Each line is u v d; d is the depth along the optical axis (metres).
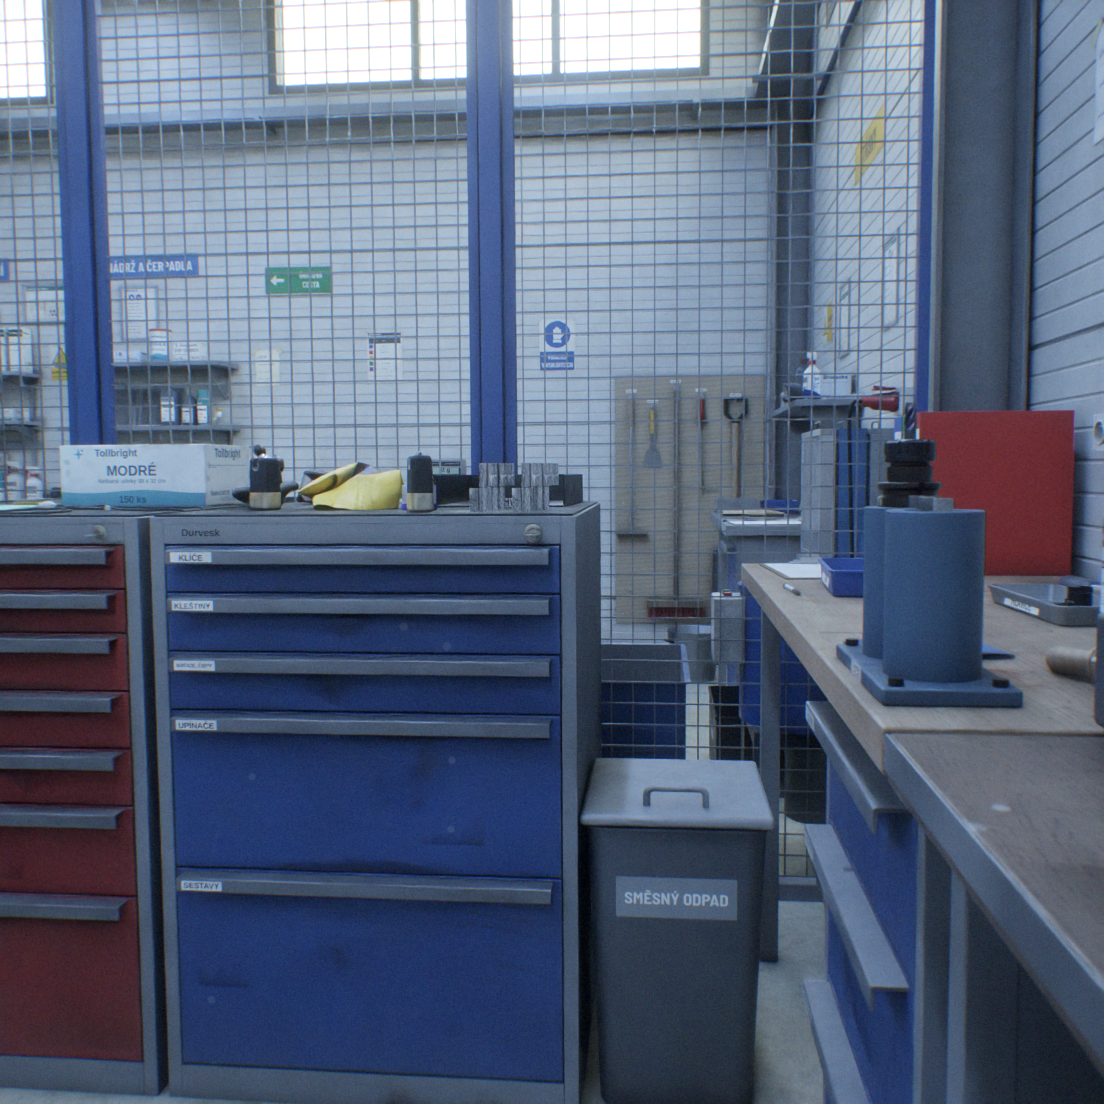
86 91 2.468
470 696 1.752
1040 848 0.584
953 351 2.441
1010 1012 0.769
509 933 1.775
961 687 0.936
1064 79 2.152
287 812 1.798
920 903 0.899
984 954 0.768
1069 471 2.034
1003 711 0.913
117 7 6.135
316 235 6.119
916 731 0.860
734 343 5.931
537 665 1.702
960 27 2.387
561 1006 1.776
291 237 6.134
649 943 1.776
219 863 1.817
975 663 0.965
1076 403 2.089
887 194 3.832
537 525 1.719
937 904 0.888
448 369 6.101
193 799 1.813
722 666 5.243
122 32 6.143
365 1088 1.822
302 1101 1.835
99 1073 1.869
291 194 6.116
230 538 1.772
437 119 5.926
